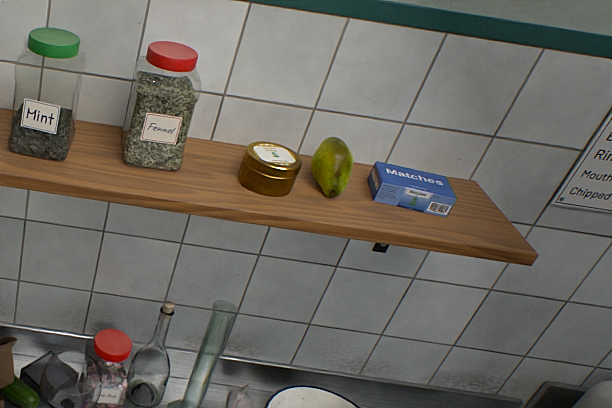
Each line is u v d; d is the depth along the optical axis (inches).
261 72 40.70
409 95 40.83
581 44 38.18
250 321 52.52
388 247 47.45
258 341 53.70
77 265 50.57
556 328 50.58
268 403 49.73
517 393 54.87
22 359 55.29
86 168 38.24
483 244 37.12
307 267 49.03
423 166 43.55
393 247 47.42
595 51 38.35
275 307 51.49
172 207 37.00
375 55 39.57
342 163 38.29
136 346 54.10
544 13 37.69
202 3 38.58
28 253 50.26
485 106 40.87
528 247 37.50
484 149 42.53
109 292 51.89
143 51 40.50
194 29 39.49
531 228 45.65
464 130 41.88
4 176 36.66
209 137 43.51
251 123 42.71
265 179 37.76
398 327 51.72
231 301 51.48
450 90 40.45
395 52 39.37
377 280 49.23
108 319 53.56
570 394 53.41
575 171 42.69
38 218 48.31
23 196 47.30
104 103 42.68
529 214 45.02
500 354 52.53
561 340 51.23
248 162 38.23
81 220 48.13
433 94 40.68
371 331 52.17
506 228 38.98
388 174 39.61
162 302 52.07
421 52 39.26
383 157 43.39
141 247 49.12
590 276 47.58
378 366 54.30
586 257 46.67
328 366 54.73
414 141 42.57
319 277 49.48
